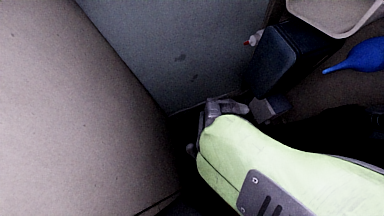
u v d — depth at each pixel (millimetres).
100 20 283
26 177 101
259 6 359
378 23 221
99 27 293
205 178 105
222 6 331
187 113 780
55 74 154
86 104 185
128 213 192
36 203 101
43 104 130
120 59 360
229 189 85
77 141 152
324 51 269
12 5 134
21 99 114
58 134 134
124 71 359
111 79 276
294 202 57
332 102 333
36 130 117
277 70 315
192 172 1096
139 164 269
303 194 56
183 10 313
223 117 95
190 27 353
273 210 63
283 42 275
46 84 140
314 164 59
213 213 955
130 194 211
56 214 111
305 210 54
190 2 303
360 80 267
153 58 402
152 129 421
